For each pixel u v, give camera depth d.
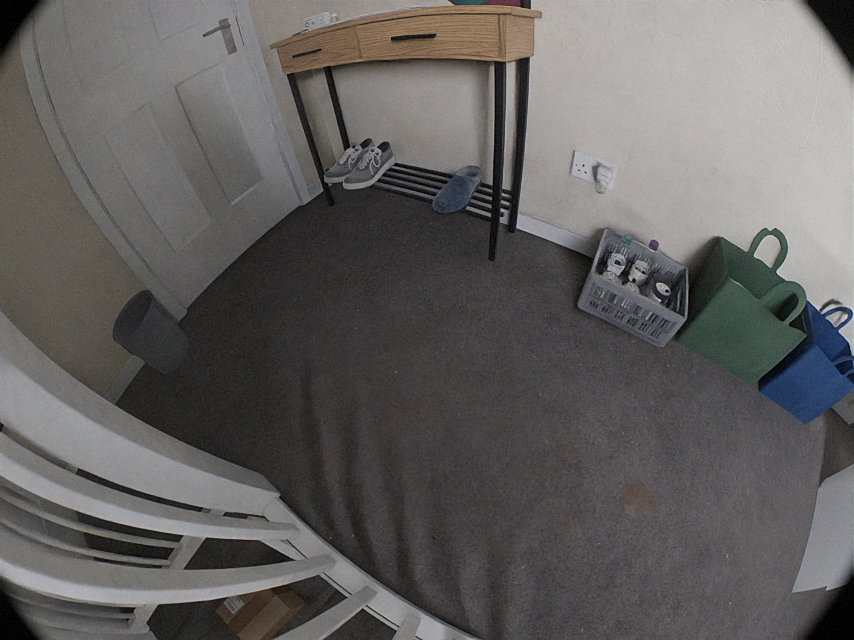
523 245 1.152
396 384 0.878
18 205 0.300
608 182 0.771
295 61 0.808
